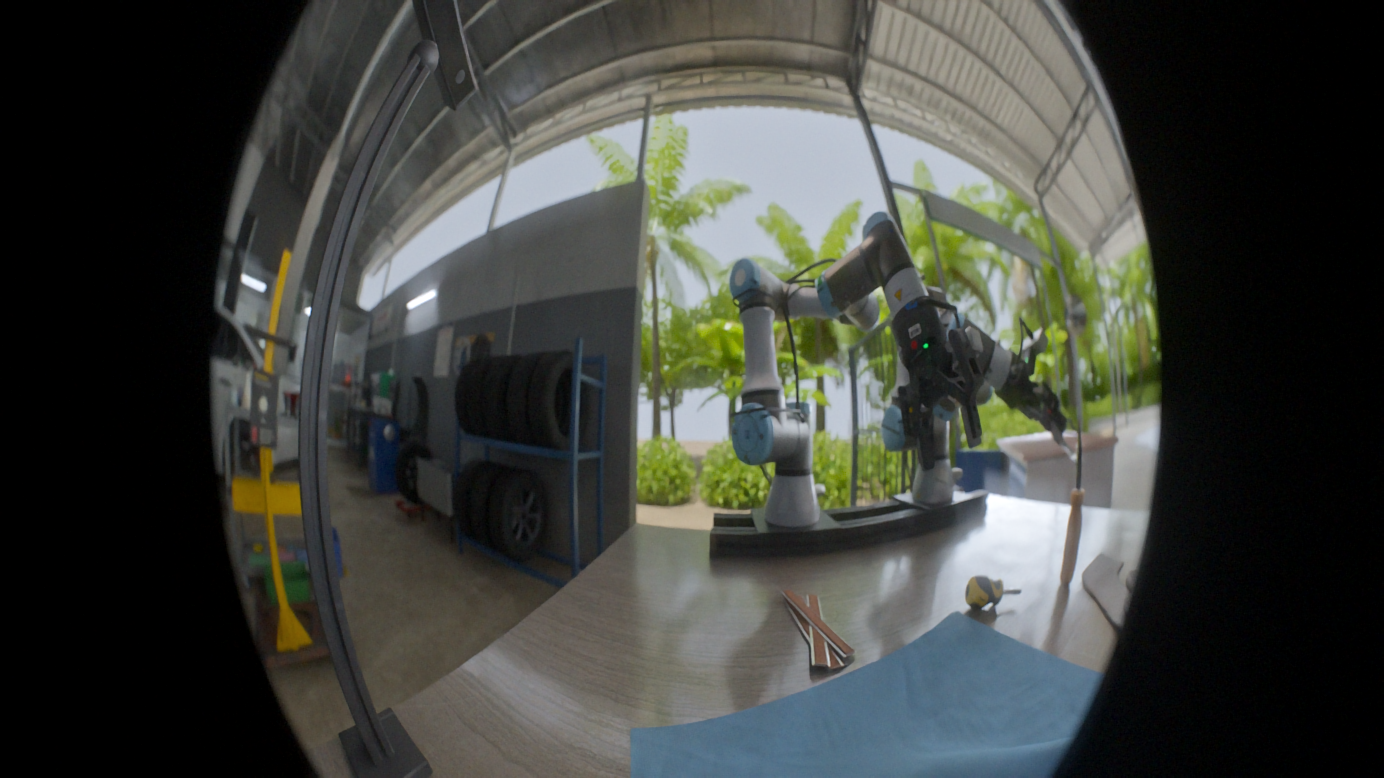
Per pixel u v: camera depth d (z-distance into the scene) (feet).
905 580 0.968
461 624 3.286
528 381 5.647
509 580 5.455
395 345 10.413
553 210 8.697
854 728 0.382
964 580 0.718
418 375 9.409
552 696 0.522
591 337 7.728
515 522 6.705
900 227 6.592
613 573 1.369
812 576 1.281
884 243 0.989
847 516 1.865
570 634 0.820
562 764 0.330
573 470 5.334
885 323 7.305
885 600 0.884
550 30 6.643
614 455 7.196
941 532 1.298
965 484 4.257
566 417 6.988
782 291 1.852
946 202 6.047
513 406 5.467
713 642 0.864
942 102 6.275
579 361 5.643
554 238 8.491
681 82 8.824
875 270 1.055
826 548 1.544
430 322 9.606
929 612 0.671
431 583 3.877
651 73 9.014
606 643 0.815
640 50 8.091
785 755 0.377
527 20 5.941
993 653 0.283
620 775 0.343
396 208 11.428
